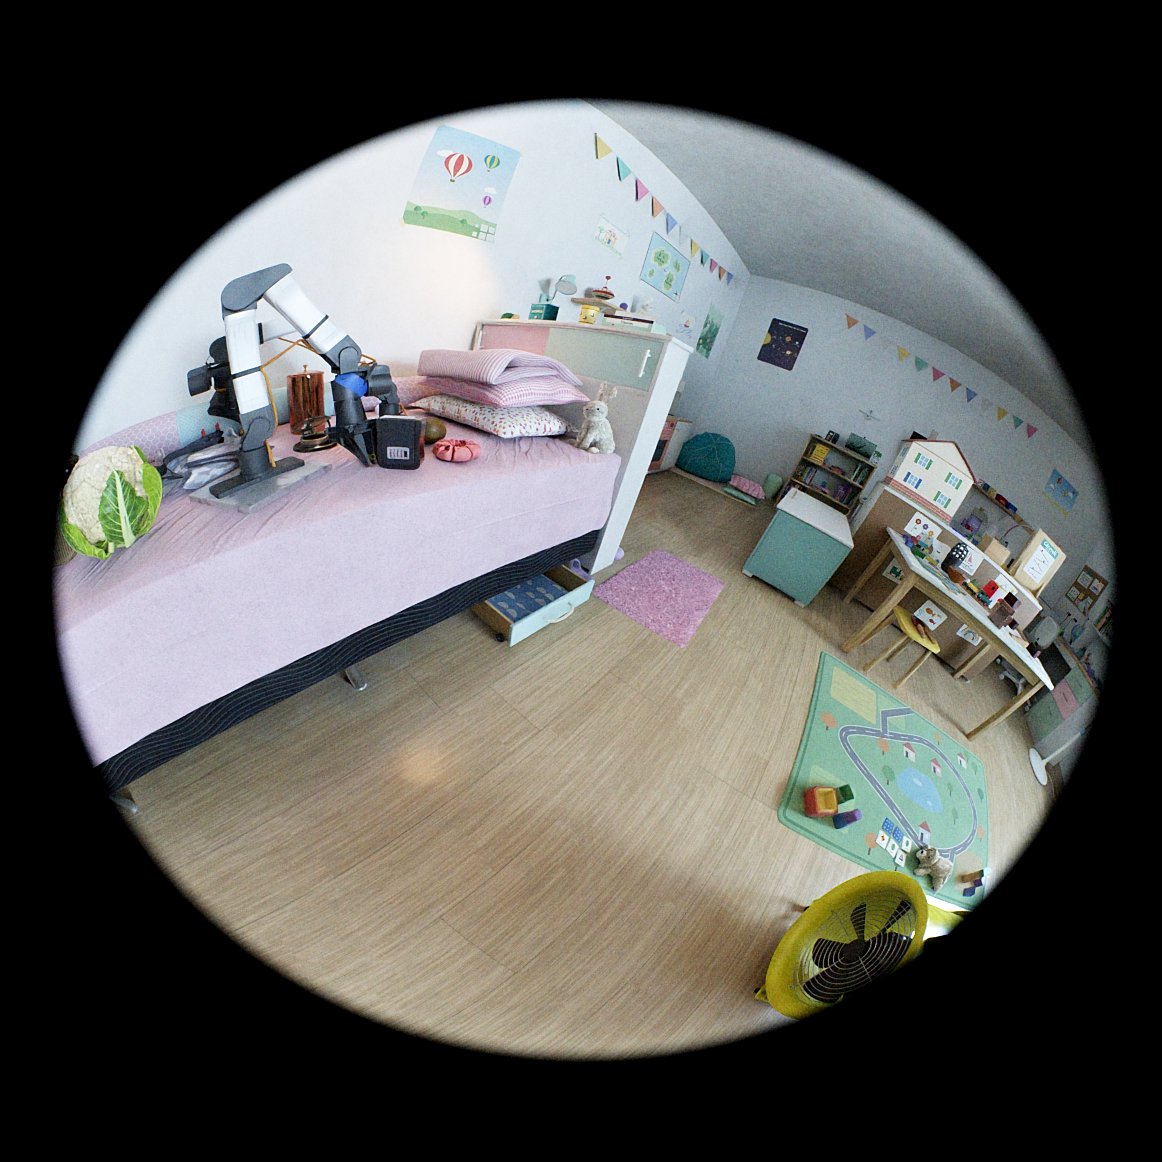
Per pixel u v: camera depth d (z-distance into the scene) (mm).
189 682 309
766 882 503
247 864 279
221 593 328
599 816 629
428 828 519
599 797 669
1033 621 1573
